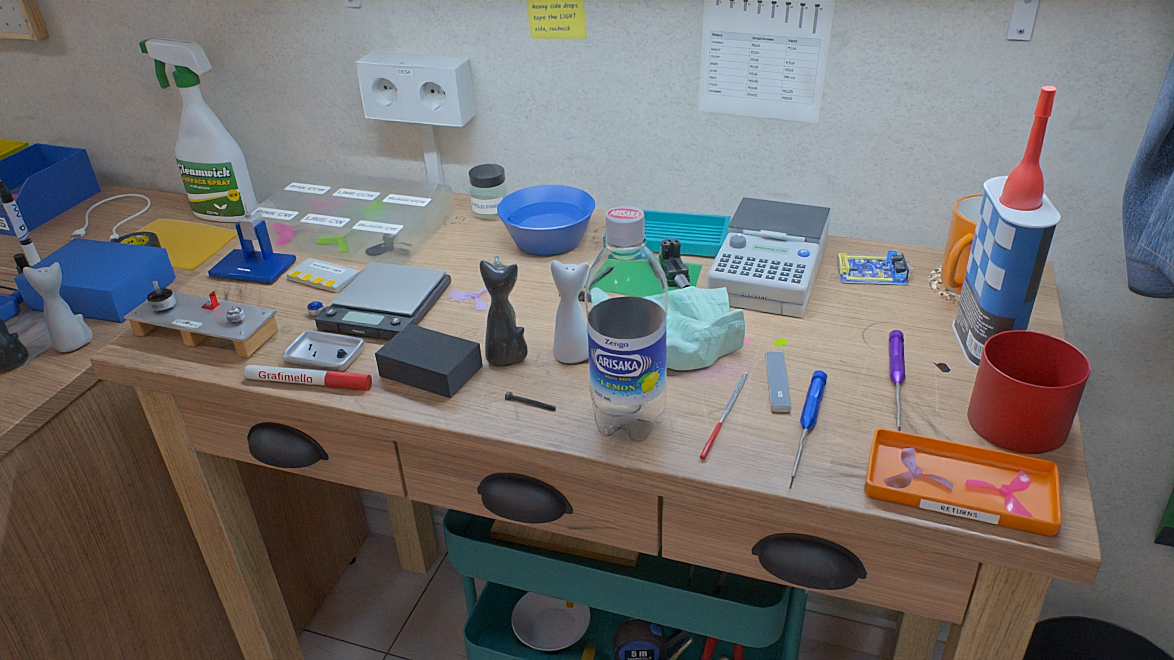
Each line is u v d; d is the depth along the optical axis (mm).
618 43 1120
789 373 912
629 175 1216
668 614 1009
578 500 890
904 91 1040
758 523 827
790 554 813
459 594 1701
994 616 795
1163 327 1092
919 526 739
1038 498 752
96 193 1493
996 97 1011
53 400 1041
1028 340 831
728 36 1071
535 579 1053
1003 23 969
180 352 992
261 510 1461
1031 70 985
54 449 1059
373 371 947
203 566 1345
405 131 1295
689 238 1133
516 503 888
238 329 974
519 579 1063
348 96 1294
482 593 1244
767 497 776
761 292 992
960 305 944
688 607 991
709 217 1160
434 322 1019
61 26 1397
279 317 1042
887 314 992
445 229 1204
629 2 1088
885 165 1095
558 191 1185
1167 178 943
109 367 988
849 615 1521
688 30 1083
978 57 995
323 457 983
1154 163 941
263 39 1289
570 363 939
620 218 732
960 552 740
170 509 1260
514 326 932
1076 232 1064
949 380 892
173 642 1306
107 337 1133
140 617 1235
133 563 1207
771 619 966
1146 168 936
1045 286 1024
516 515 891
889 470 787
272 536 1501
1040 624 1266
